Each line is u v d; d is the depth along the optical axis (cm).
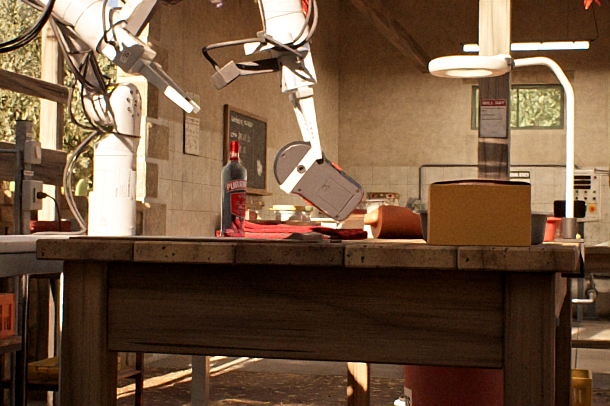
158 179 730.8
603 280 1183.3
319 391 604.9
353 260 136.6
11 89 513.7
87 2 183.5
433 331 138.3
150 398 571.8
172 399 569.3
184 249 142.1
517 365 134.2
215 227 844.4
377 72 1251.8
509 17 653.5
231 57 880.0
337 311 141.5
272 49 184.2
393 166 1243.7
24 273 153.5
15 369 429.9
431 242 141.9
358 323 140.8
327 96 1207.7
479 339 136.9
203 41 815.3
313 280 142.4
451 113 1229.5
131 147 236.7
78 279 149.0
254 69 184.0
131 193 236.6
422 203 1213.3
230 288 145.2
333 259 136.9
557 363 315.4
